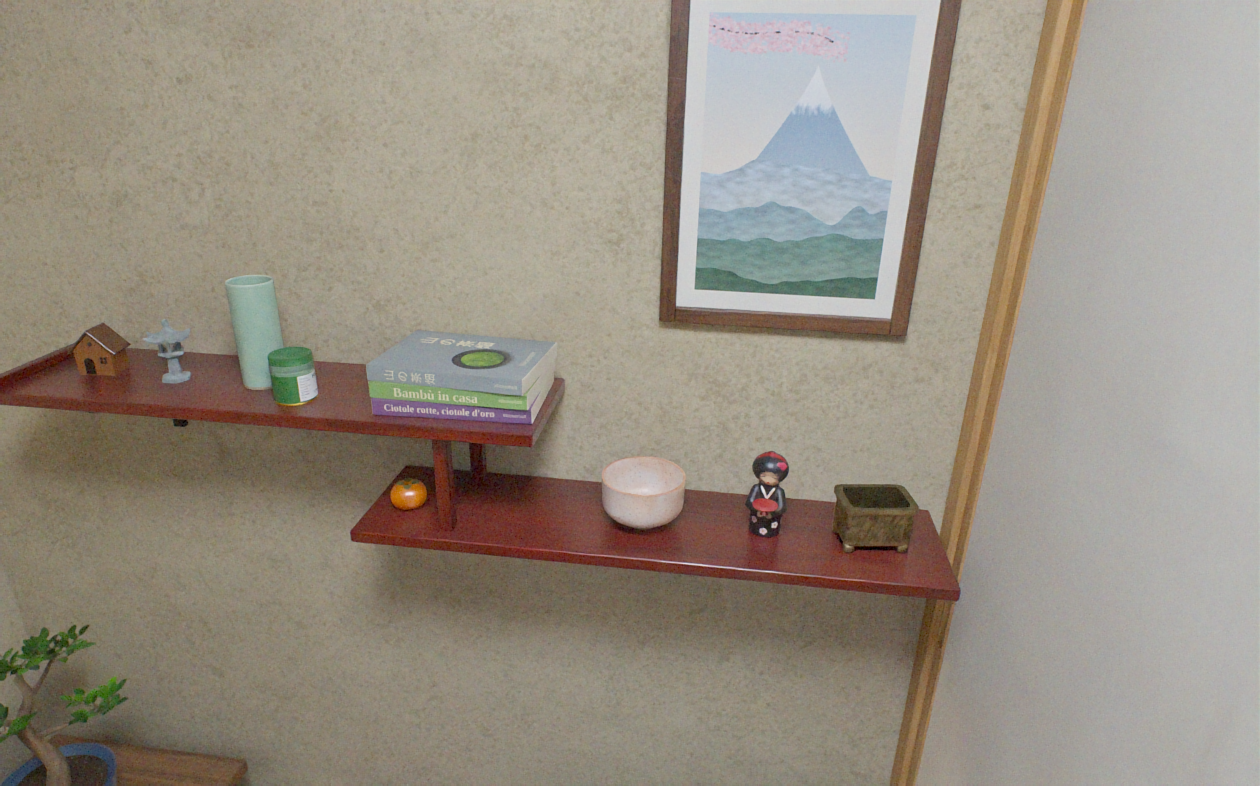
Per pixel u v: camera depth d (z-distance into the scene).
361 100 1.074
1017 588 0.917
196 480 1.357
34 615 1.535
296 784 1.616
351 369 1.197
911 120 0.980
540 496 1.196
